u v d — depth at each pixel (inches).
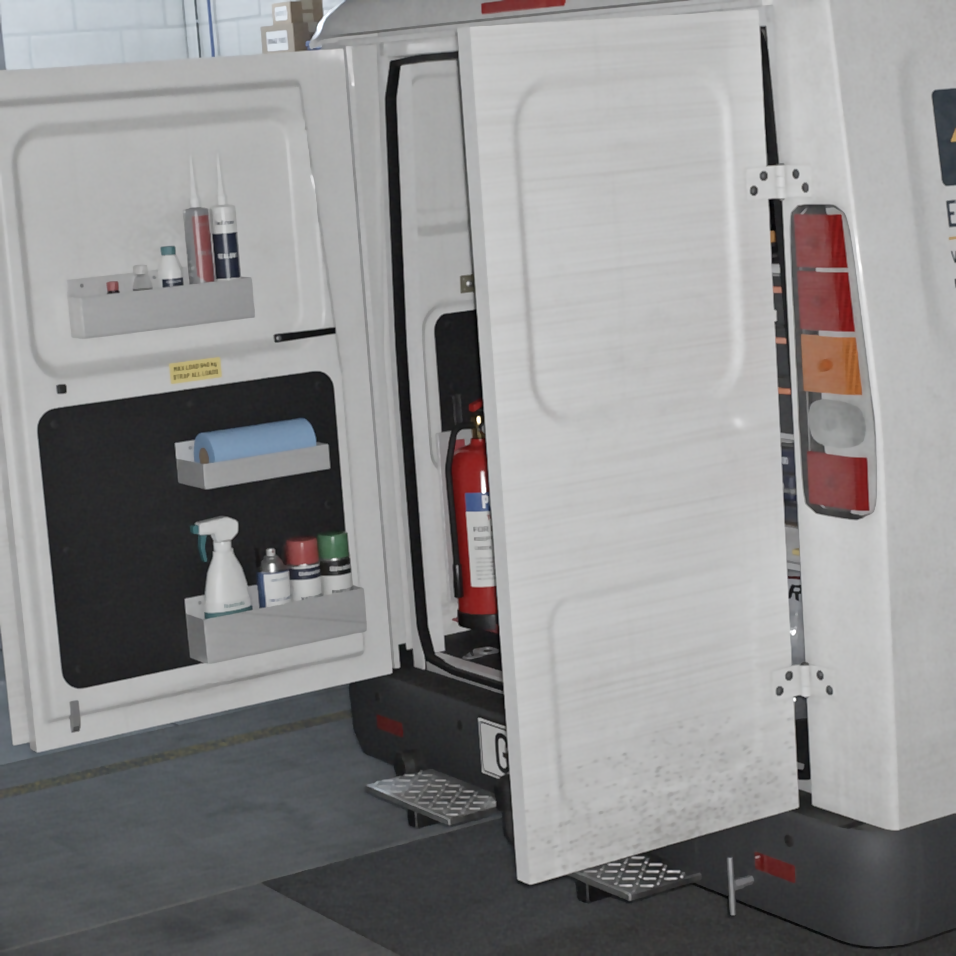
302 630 186.54
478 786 186.99
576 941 189.40
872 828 154.04
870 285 144.26
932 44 147.42
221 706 188.57
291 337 186.73
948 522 148.38
